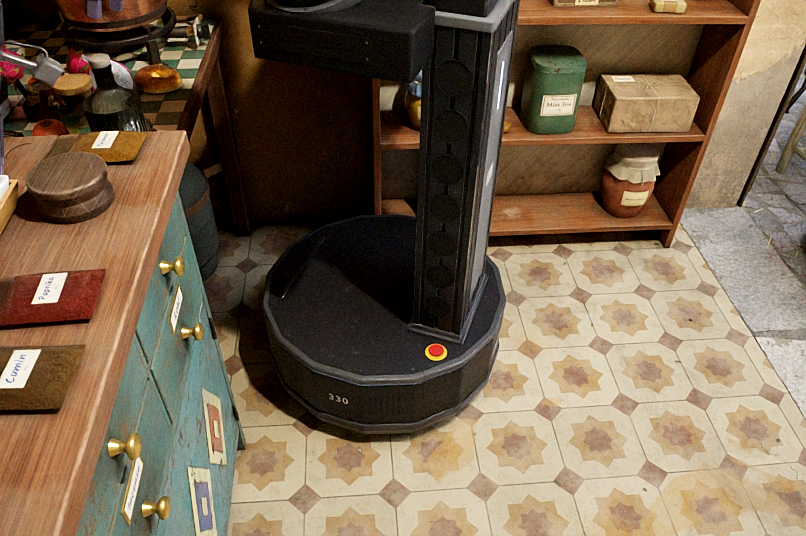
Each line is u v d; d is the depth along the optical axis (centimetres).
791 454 152.5
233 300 188.6
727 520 140.0
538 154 203.1
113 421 71.6
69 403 59.5
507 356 174.3
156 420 86.7
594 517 140.4
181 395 100.1
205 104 183.5
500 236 212.4
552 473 148.3
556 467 149.5
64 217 78.5
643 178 191.8
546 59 169.4
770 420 159.8
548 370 170.9
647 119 178.0
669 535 137.5
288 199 208.2
